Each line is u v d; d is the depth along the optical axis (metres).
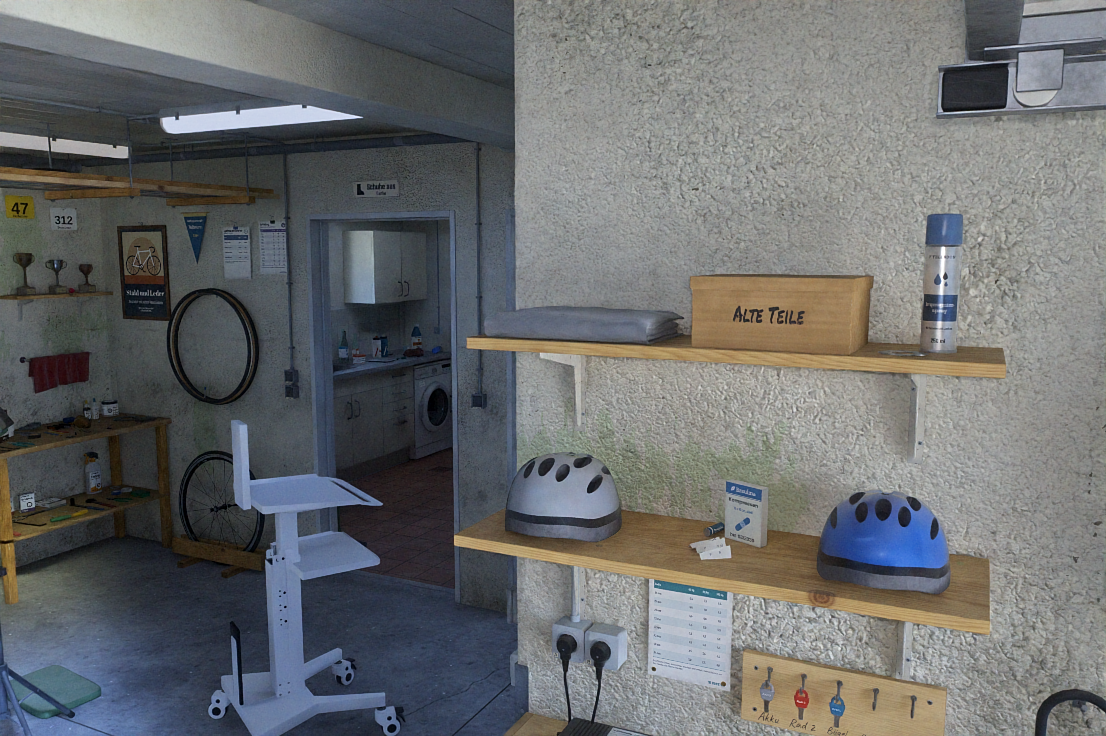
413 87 2.752
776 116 1.485
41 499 5.310
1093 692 1.373
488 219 4.342
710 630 1.634
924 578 1.239
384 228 8.203
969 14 0.734
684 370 1.604
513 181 4.258
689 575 1.352
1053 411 1.353
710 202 1.551
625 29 1.580
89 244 5.506
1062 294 1.330
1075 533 1.358
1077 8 0.826
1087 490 1.345
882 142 1.417
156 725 3.458
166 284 5.346
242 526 5.319
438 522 6.071
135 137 4.675
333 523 5.128
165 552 5.455
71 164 5.242
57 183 3.655
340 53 2.437
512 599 1.874
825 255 1.474
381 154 4.576
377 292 7.622
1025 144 1.329
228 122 3.578
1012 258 1.354
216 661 4.004
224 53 2.069
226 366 5.225
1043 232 1.331
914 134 1.395
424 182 4.482
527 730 1.761
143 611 4.558
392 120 2.941
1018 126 1.330
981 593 1.268
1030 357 1.359
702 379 1.591
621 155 1.613
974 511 1.418
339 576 5.060
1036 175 1.327
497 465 4.481
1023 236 1.344
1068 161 1.307
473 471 4.549
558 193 1.673
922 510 1.287
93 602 4.672
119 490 5.505
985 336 1.383
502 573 4.540
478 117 3.108
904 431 1.452
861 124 1.428
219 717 3.498
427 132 4.441
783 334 1.318
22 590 4.832
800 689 1.525
